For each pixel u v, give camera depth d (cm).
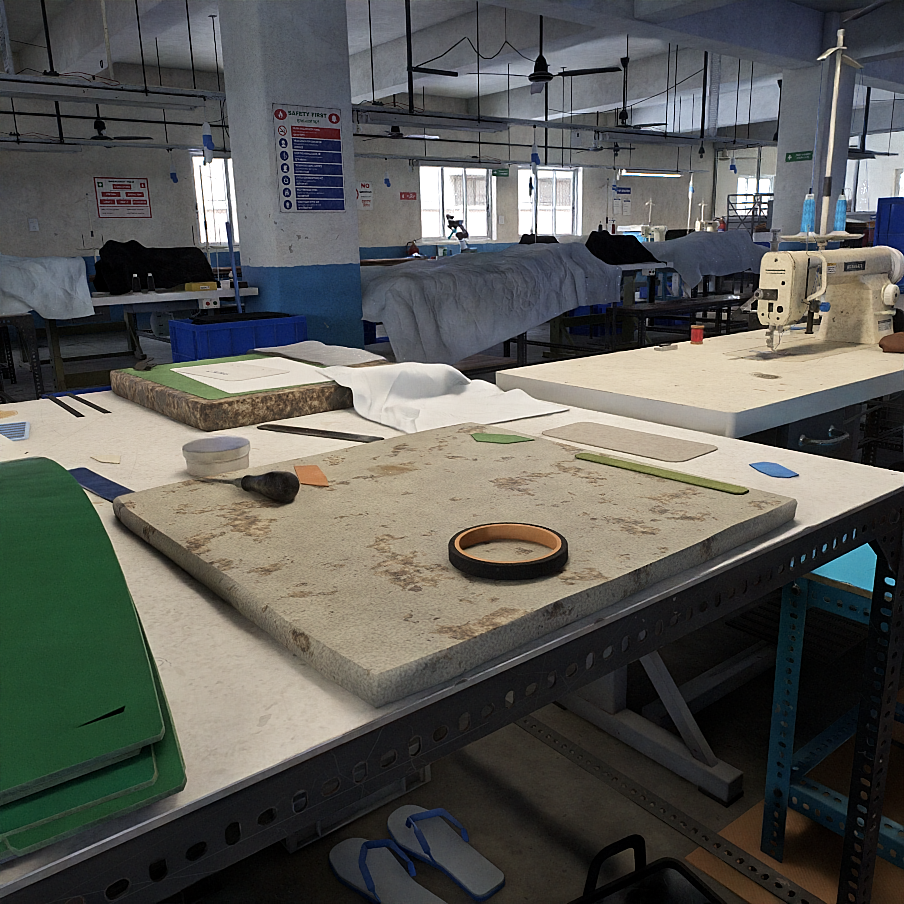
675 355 175.1
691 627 63.8
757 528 69.9
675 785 153.8
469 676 49.5
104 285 453.5
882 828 120.2
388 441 99.0
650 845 138.9
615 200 1474.9
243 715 46.0
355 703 46.9
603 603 57.6
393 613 53.6
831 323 190.4
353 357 152.3
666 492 77.0
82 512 54.8
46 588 46.7
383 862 134.8
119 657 42.9
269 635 55.3
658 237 1146.7
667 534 66.4
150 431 116.4
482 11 743.3
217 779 40.6
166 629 56.5
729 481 86.6
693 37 674.7
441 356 495.5
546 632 54.1
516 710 52.6
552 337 680.0
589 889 107.0
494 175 1294.4
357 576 59.7
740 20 705.1
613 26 632.1
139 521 73.5
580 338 811.0
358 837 142.5
